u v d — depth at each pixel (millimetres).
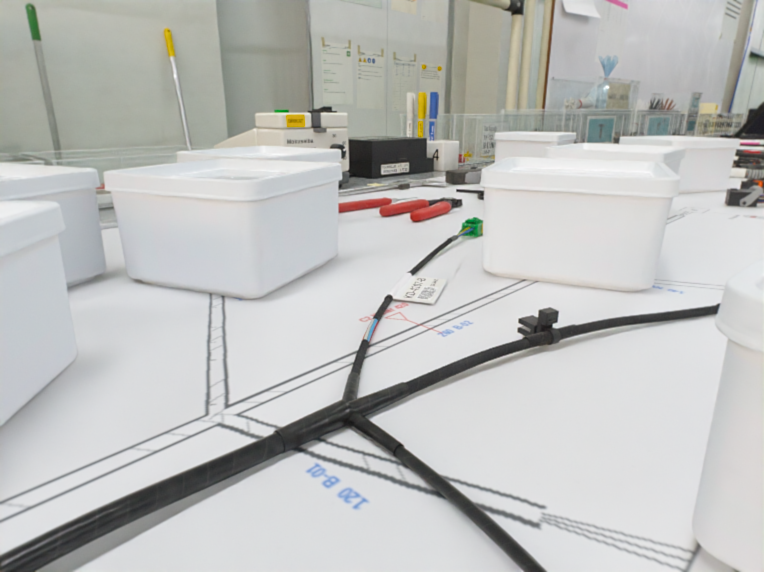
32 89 1776
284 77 2660
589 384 215
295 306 301
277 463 167
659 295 320
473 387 213
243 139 742
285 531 140
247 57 2492
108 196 600
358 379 211
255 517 145
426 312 292
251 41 2489
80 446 175
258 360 236
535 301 310
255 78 2547
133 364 232
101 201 598
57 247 211
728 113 7232
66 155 1892
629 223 308
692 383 216
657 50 2154
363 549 134
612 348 248
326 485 157
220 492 154
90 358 237
